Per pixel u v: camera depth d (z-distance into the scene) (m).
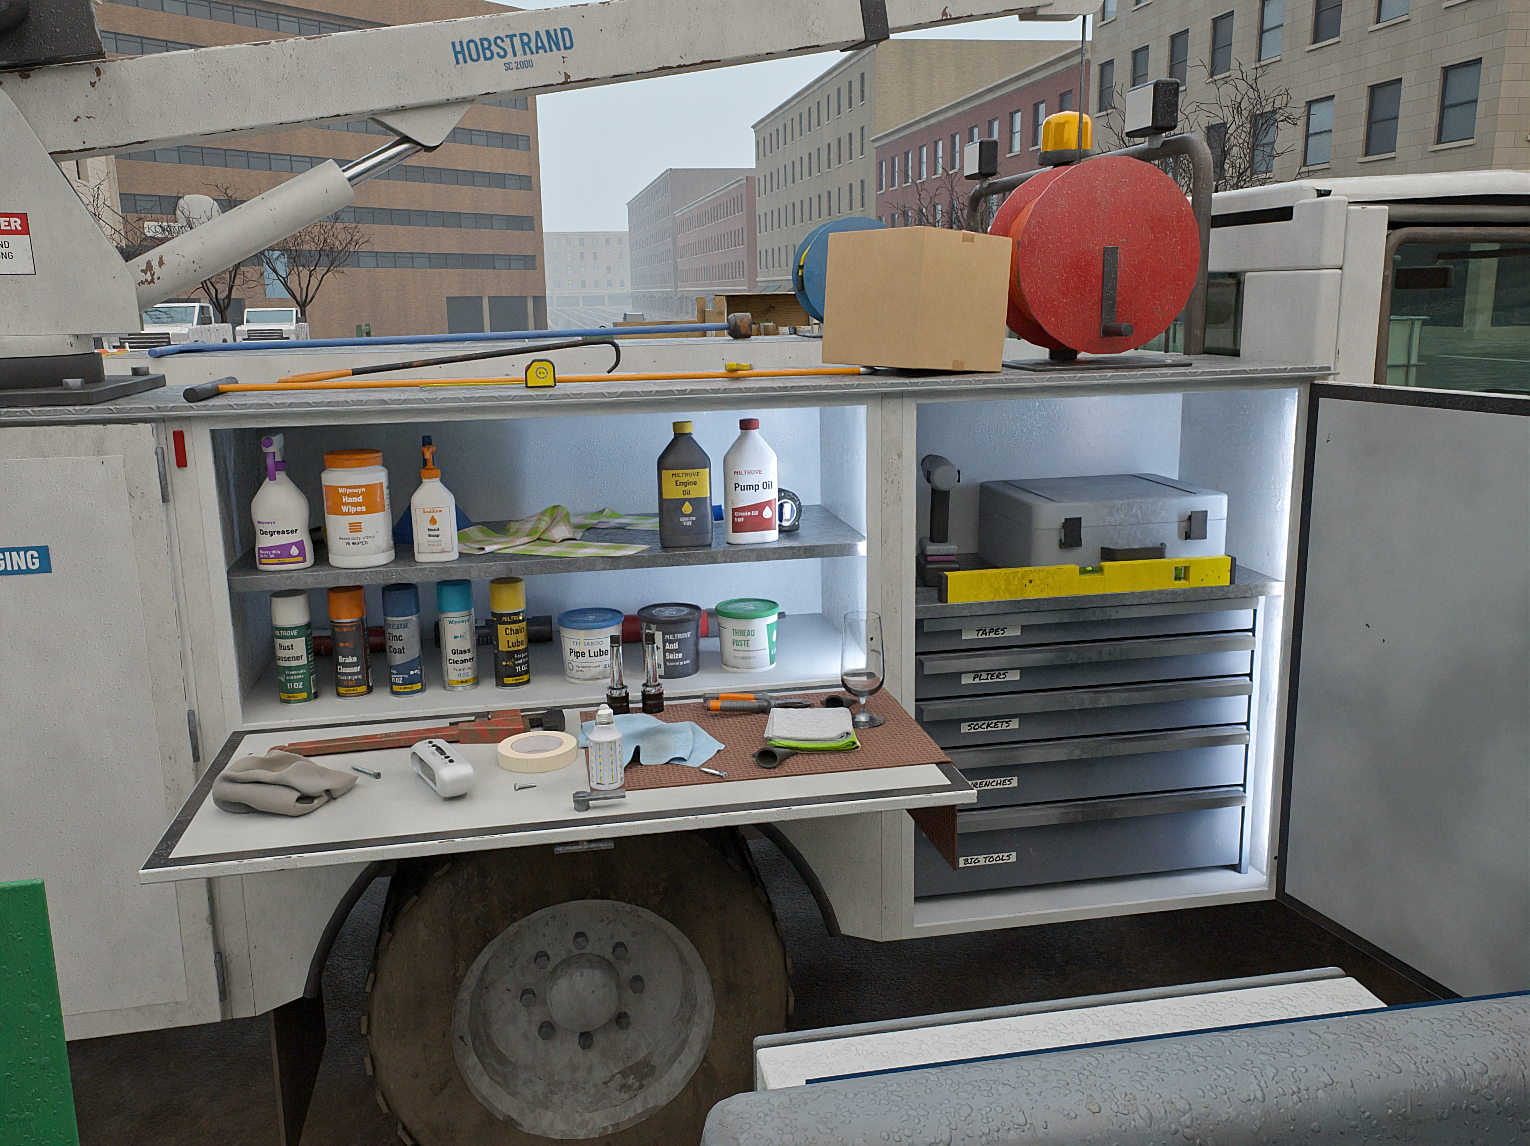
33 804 2.108
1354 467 2.302
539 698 2.274
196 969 2.215
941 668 2.430
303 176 2.334
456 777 1.810
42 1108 0.622
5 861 2.118
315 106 2.286
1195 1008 0.582
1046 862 2.594
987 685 2.490
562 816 1.768
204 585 2.109
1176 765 2.604
